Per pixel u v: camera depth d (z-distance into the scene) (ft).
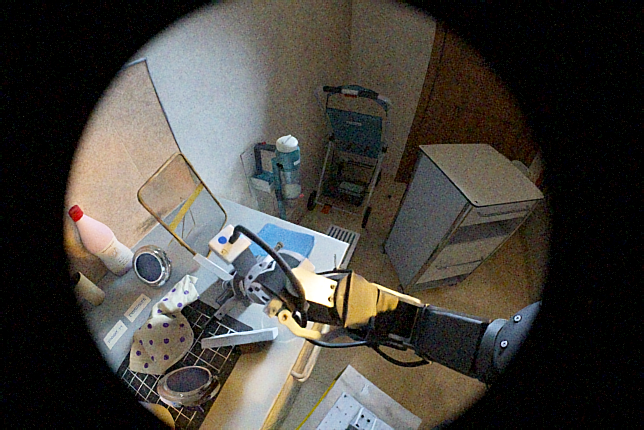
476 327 0.659
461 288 4.607
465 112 4.934
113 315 1.424
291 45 3.028
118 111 1.370
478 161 2.959
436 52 4.288
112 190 1.544
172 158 1.491
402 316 1.028
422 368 3.581
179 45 1.609
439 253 3.126
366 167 6.737
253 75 2.592
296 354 1.301
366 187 5.921
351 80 5.669
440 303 4.401
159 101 1.642
